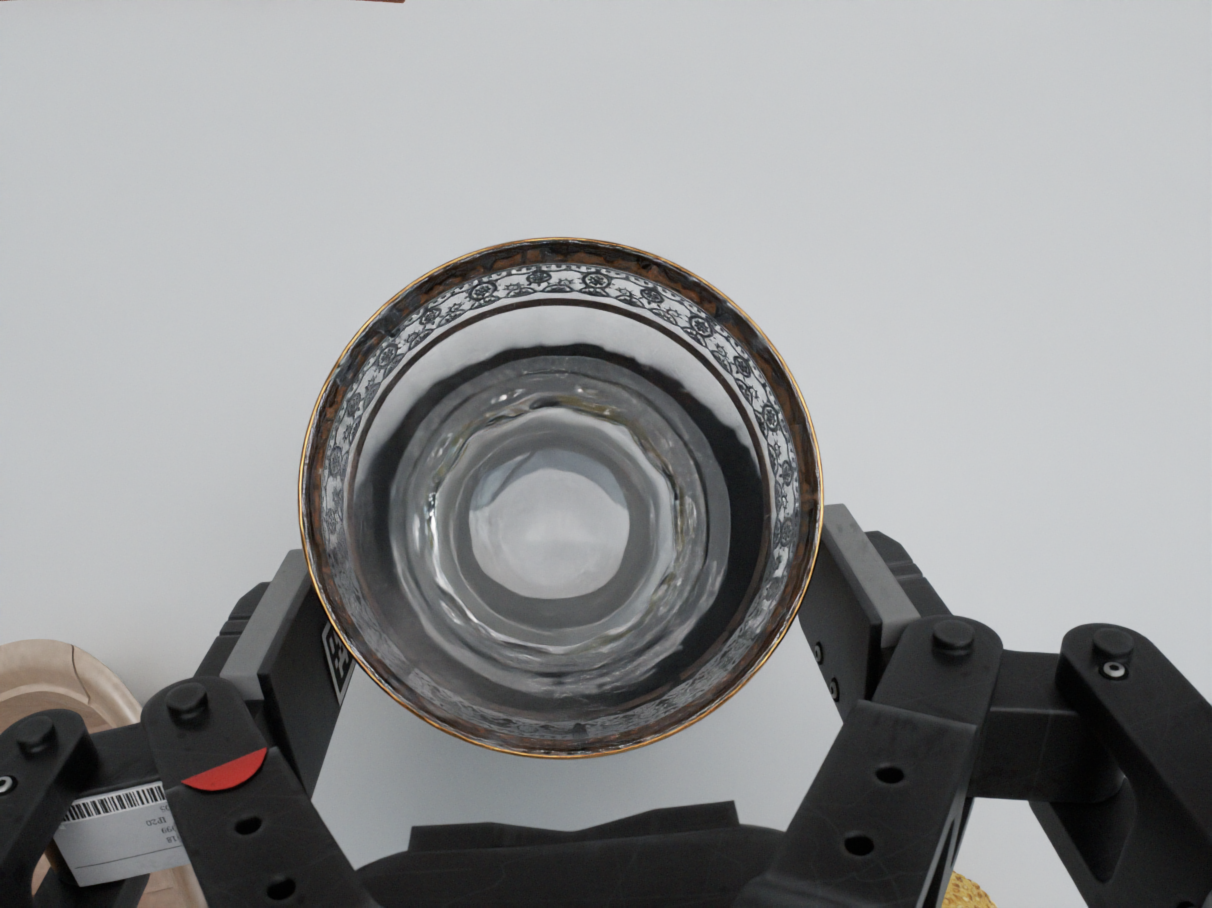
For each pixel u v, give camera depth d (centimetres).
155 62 23.1
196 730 9.1
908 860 6.4
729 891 7.0
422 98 23.5
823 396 23.0
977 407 23.3
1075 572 22.8
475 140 23.4
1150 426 23.7
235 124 23.0
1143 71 26.0
